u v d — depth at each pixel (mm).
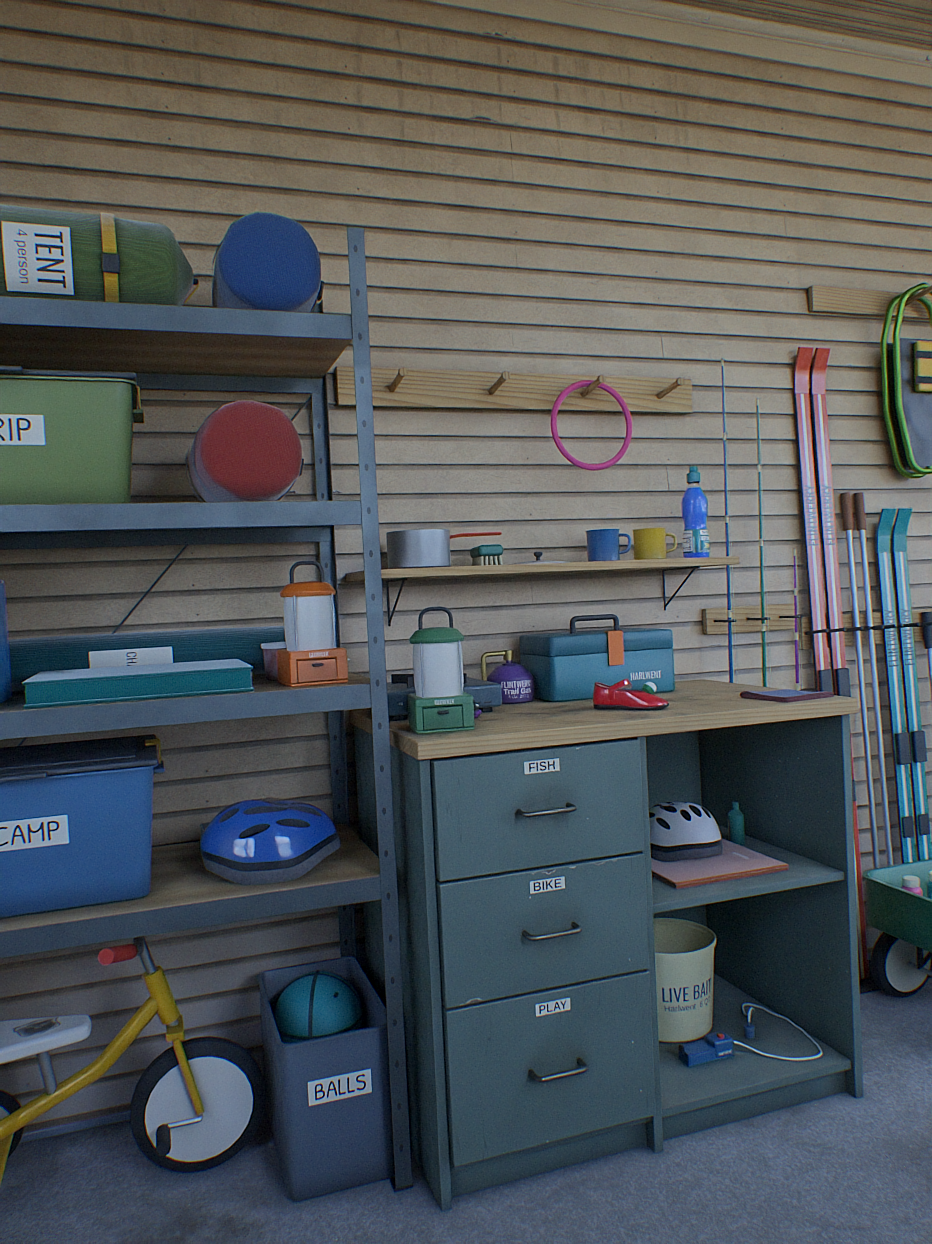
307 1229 1657
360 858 1858
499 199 2302
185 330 1613
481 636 2305
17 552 1958
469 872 1679
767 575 2574
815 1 2447
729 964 2407
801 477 2576
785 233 2576
